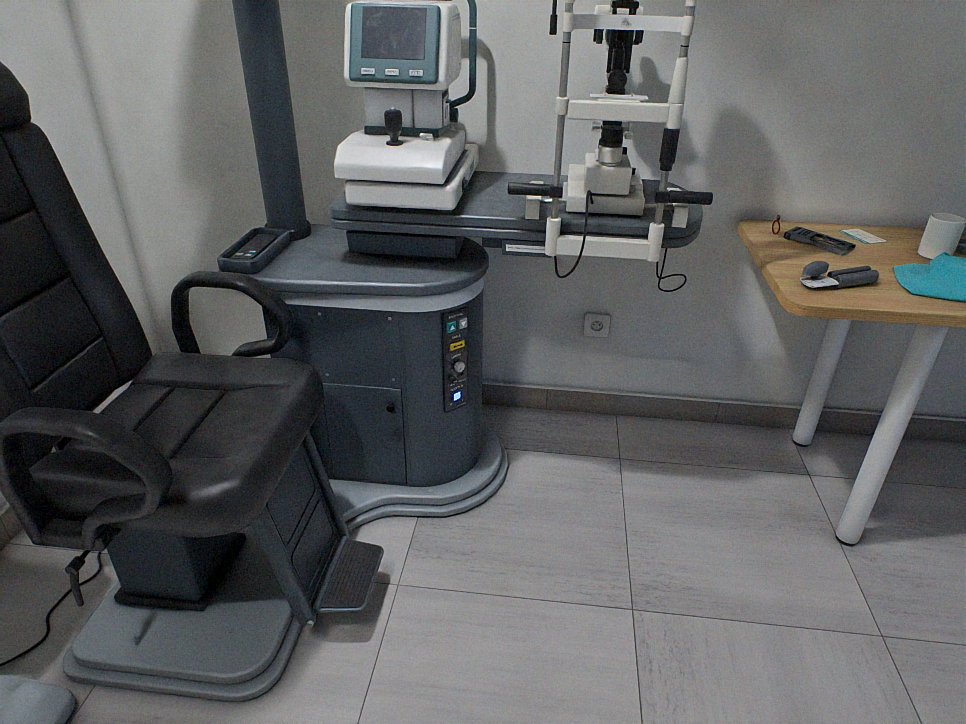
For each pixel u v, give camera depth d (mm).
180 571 1500
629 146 1909
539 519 1917
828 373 2077
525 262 2126
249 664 1436
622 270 2102
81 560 1217
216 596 1587
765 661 1536
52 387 1313
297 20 1840
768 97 1802
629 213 1561
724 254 2038
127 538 1464
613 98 1376
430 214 1565
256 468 1256
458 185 1548
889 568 1783
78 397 1378
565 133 1911
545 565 1770
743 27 1725
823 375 2084
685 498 2004
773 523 1920
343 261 1700
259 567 1665
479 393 1919
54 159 1332
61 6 1864
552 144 1930
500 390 2374
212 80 1949
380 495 1898
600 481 2063
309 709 1418
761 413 2298
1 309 1219
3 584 1685
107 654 1450
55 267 1345
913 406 1606
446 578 1727
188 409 1437
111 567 1738
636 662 1530
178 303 1568
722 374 2251
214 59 1918
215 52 1908
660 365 2260
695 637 1588
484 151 1963
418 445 1852
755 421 2317
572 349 2268
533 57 1819
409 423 1814
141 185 2143
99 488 1198
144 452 1079
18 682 1406
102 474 1214
